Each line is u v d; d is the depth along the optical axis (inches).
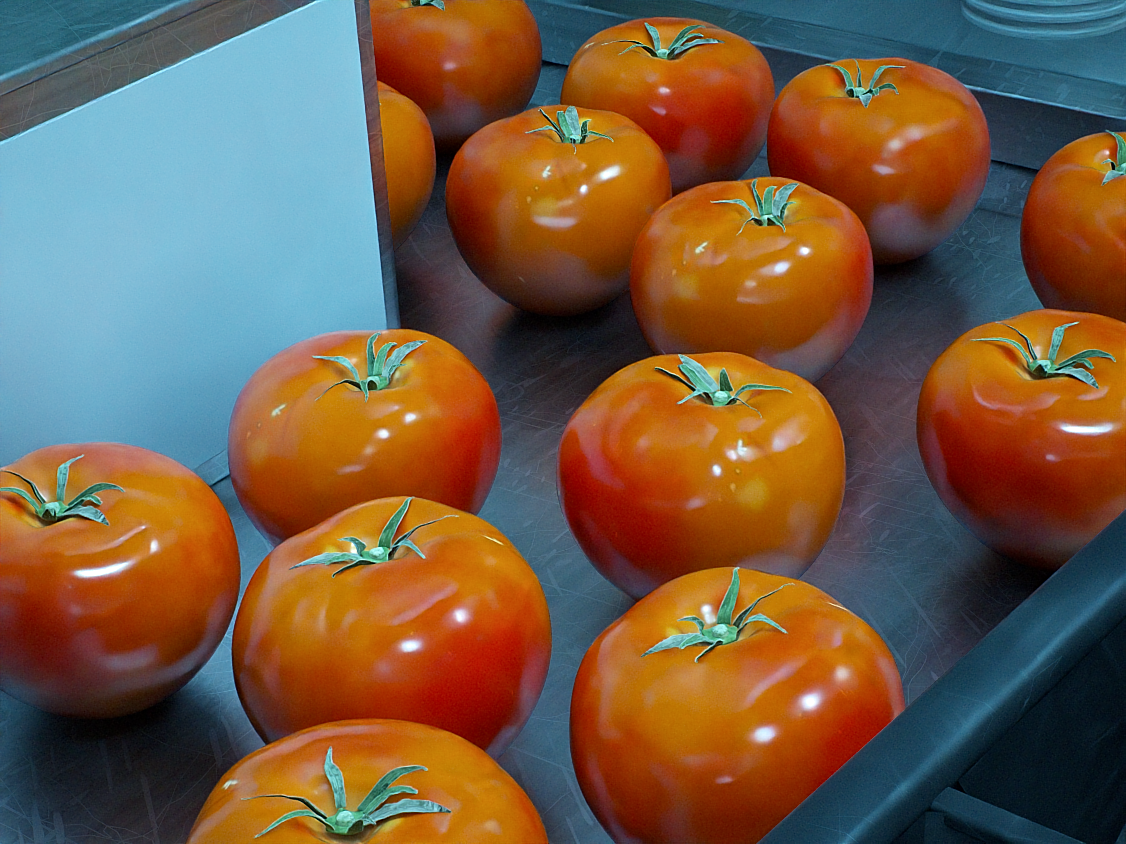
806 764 22.98
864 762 21.59
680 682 23.37
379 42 40.47
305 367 29.25
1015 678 22.59
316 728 23.03
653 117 37.60
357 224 33.57
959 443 28.40
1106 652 23.73
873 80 36.66
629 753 23.26
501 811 22.09
